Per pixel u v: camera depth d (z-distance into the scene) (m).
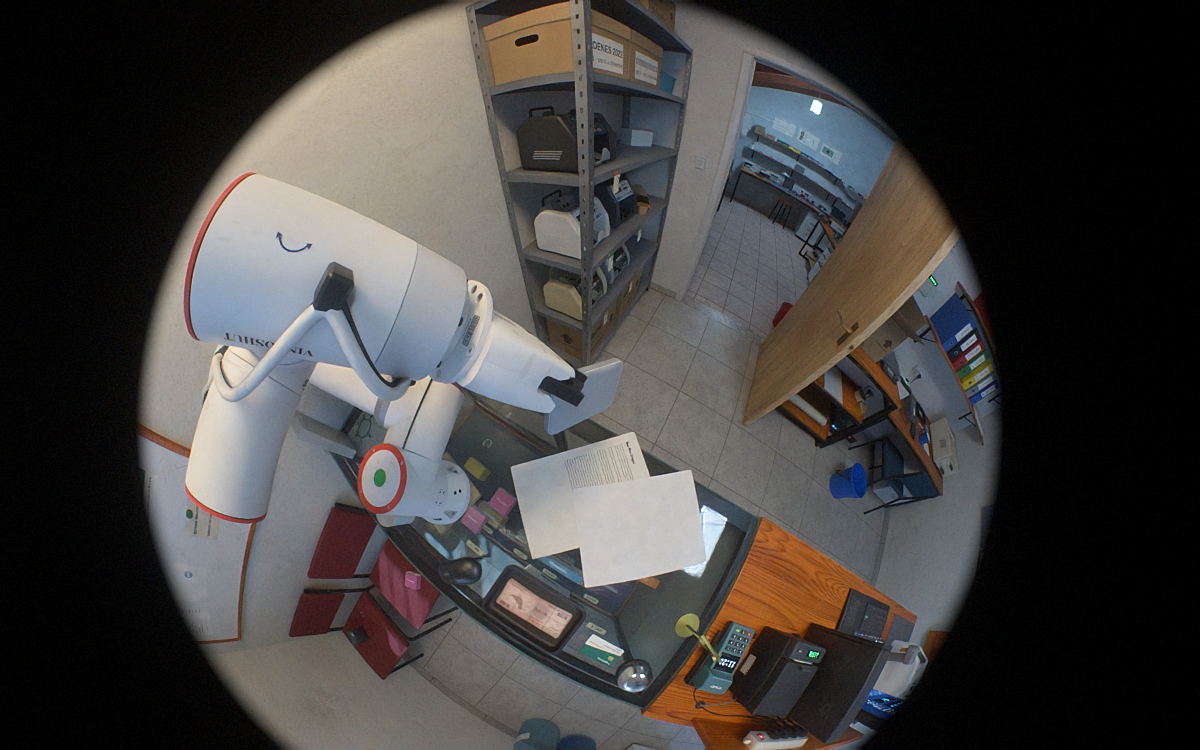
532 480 0.537
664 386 1.655
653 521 0.490
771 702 0.190
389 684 0.702
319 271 0.052
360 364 0.078
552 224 0.799
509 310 1.189
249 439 0.071
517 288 1.142
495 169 0.591
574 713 0.903
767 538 0.449
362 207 0.348
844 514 1.184
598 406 0.364
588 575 0.459
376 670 0.658
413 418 0.359
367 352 0.090
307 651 0.470
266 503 0.089
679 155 0.886
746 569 0.430
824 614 0.334
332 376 0.287
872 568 0.927
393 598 0.835
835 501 1.238
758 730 0.199
